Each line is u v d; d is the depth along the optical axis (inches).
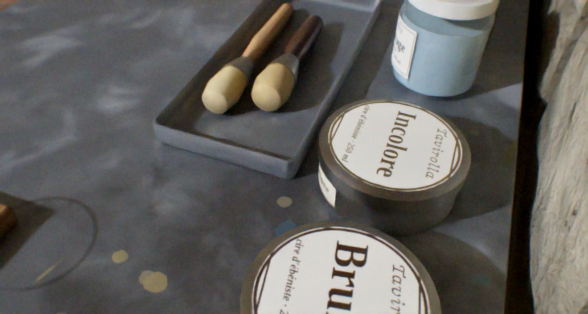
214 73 20.14
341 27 23.00
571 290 11.51
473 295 13.37
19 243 14.28
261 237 14.59
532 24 27.22
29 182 15.95
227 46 20.77
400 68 19.28
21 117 18.21
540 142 18.19
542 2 25.67
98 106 18.75
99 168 16.46
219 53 20.23
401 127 15.57
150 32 22.59
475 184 16.27
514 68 21.10
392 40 22.50
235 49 21.44
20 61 20.75
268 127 17.91
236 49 21.46
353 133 15.33
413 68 18.81
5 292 13.16
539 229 14.73
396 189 13.71
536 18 26.30
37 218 14.93
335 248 12.27
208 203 15.48
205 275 13.65
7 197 15.49
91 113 18.45
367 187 13.76
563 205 13.08
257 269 11.82
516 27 23.54
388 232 14.60
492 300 13.28
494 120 18.62
